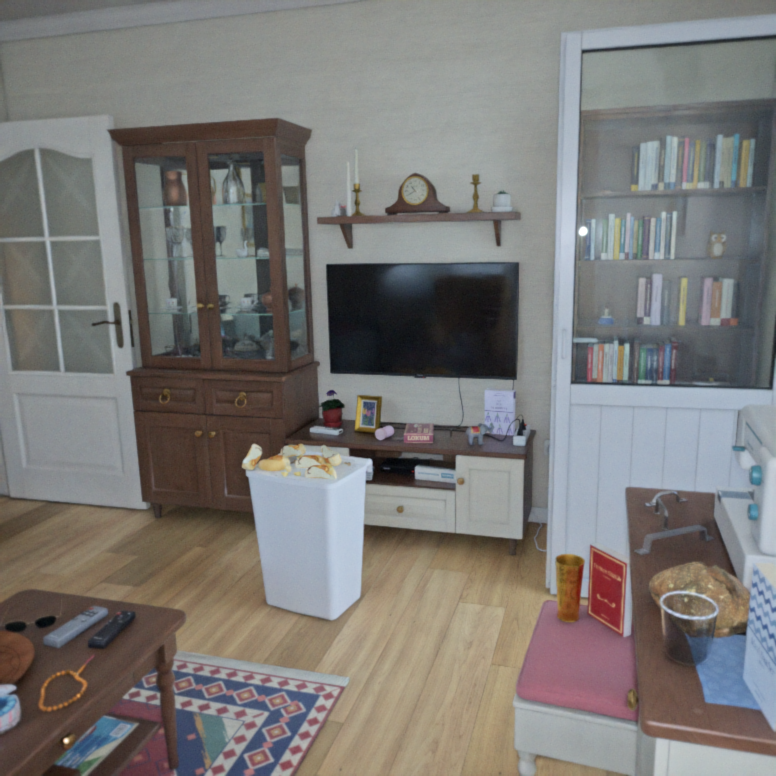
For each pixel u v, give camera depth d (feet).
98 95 12.581
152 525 12.130
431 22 10.818
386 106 11.258
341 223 11.174
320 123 11.602
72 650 5.728
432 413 12.097
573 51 8.075
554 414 9.130
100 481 12.928
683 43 7.839
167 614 6.256
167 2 11.636
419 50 10.949
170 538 11.582
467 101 10.910
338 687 7.603
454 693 7.510
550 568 9.474
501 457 10.292
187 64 12.015
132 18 11.983
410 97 11.129
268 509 8.959
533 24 10.439
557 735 5.122
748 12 9.683
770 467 4.193
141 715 7.210
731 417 8.529
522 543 11.147
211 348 11.641
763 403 8.368
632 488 6.287
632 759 4.962
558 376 8.868
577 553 9.335
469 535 11.483
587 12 10.215
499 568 10.320
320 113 11.568
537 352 11.402
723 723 3.254
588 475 9.088
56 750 5.002
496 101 10.796
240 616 9.135
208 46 11.850
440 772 6.403
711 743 3.213
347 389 12.433
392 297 11.556
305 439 11.164
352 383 12.384
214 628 8.862
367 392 12.342
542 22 10.401
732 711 3.335
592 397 8.828
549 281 11.125
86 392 12.609
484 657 8.144
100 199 11.753
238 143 10.794
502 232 11.168
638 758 4.447
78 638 5.901
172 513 12.652
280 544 9.001
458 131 11.037
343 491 8.725
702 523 5.501
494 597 9.493
